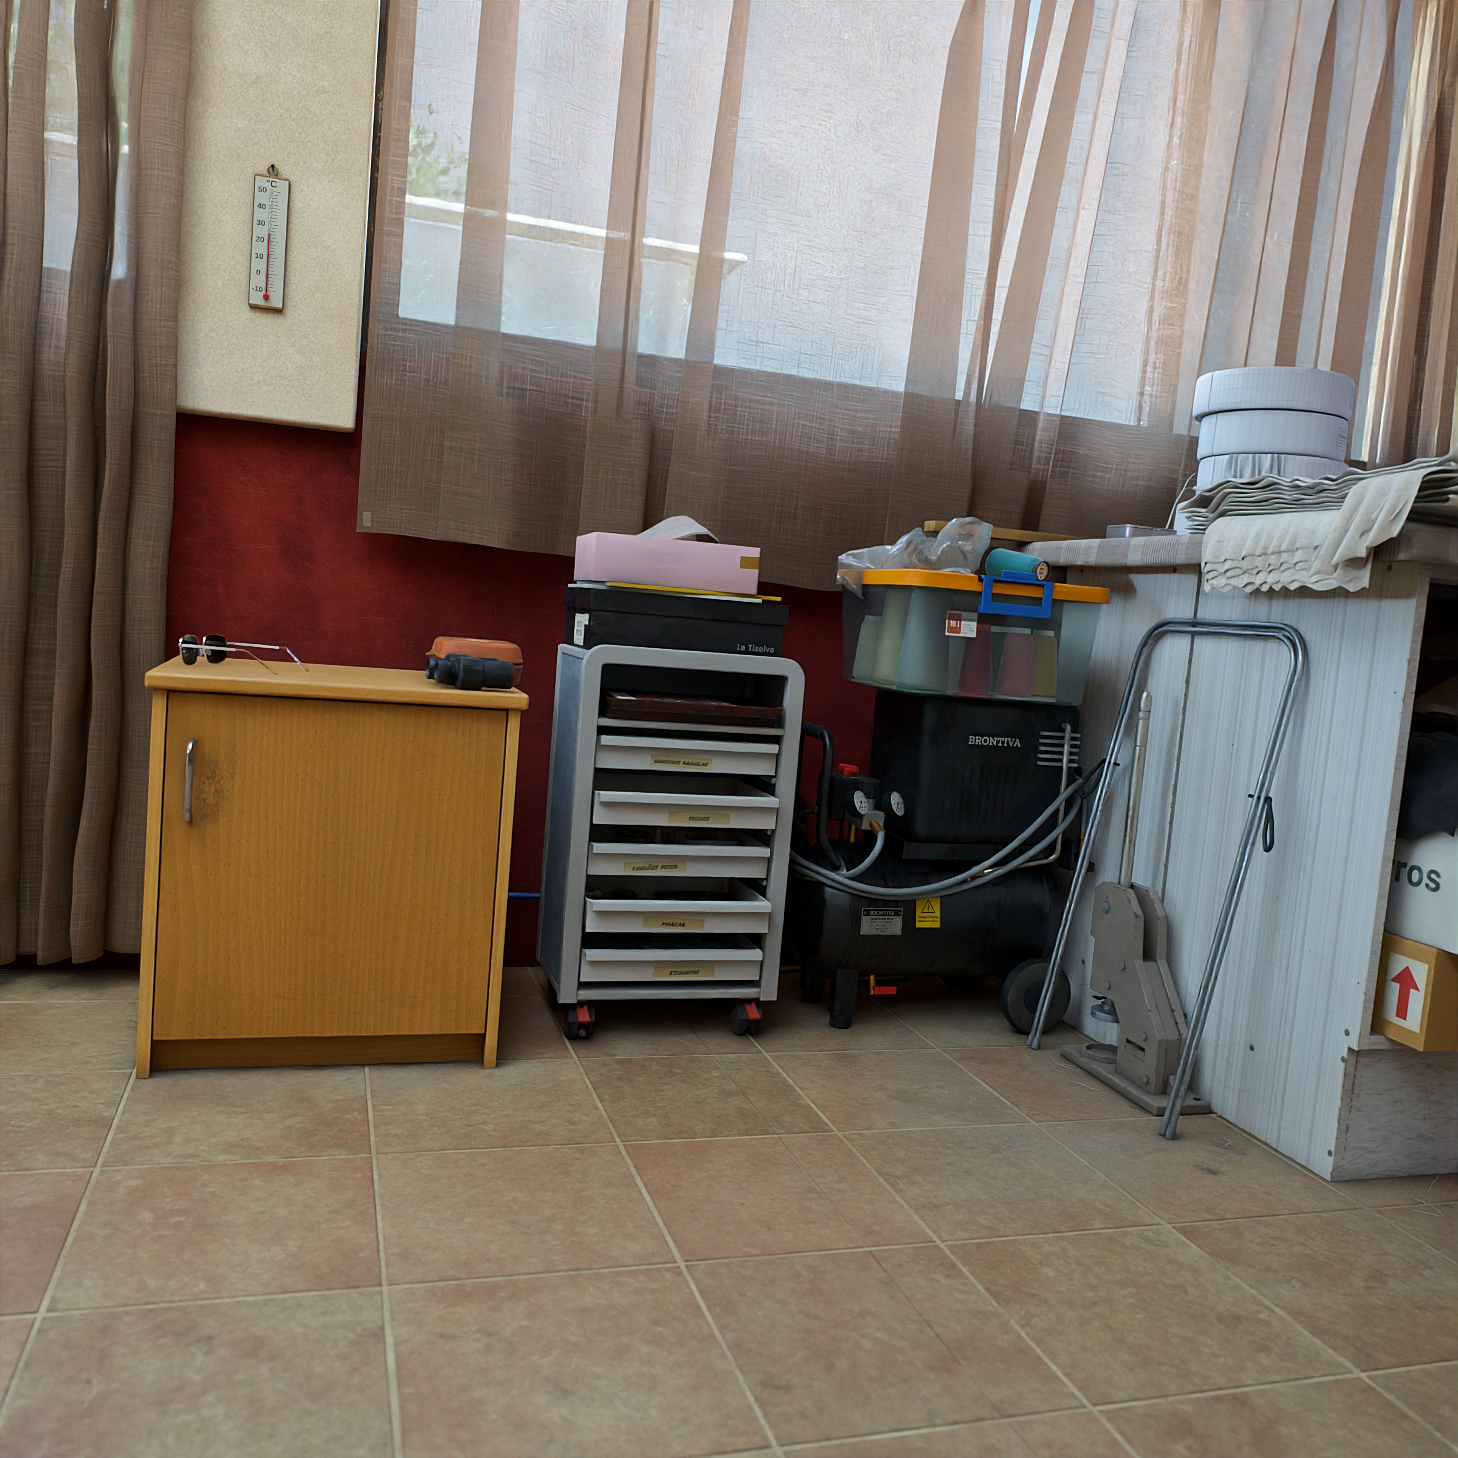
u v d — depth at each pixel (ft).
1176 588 6.867
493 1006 6.089
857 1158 5.449
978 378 7.951
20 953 6.787
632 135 7.183
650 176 7.221
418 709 5.839
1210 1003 5.931
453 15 6.911
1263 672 6.198
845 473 7.843
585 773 6.415
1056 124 7.996
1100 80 8.021
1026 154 8.057
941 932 7.168
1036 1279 4.552
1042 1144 5.770
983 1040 7.172
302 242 6.862
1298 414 7.547
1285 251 8.734
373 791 5.818
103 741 6.555
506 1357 3.818
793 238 7.503
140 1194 4.612
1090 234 8.262
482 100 6.924
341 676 6.086
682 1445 3.486
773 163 7.392
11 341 6.215
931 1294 4.388
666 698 6.698
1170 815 6.816
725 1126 5.668
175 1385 3.557
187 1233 4.371
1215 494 6.388
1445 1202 5.524
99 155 6.298
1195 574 6.723
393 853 5.876
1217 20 8.306
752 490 7.576
